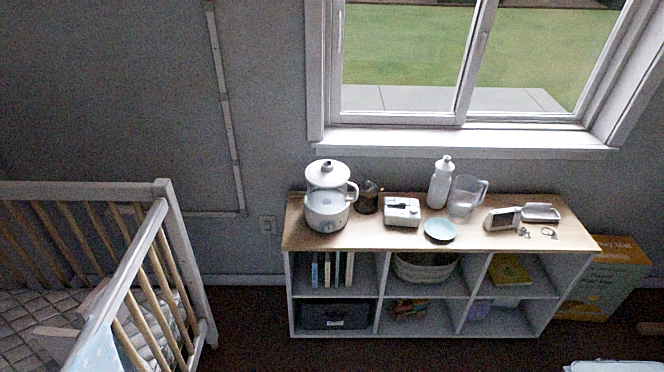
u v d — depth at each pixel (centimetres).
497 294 156.6
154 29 118.2
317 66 124.9
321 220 134.2
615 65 140.6
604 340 181.9
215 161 150.0
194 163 150.4
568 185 161.6
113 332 88.8
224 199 162.6
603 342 181.1
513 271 163.3
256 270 193.1
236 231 175.0
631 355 176.6
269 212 167.9
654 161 154.5
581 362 136.6
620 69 140.0
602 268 164.5
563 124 157.9
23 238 159.2
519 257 172.9
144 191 112.8
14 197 113.3
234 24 117.6
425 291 156.5
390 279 160.6
